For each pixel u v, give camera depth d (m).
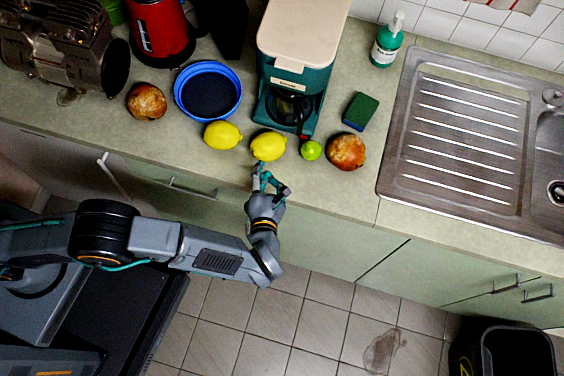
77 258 0.751
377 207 1.152
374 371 1.858
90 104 1.211
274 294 1.945
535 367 1.625
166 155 1.171
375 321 1.929
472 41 1.322
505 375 1.794
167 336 1.862
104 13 1.034
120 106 1.214
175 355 1.839
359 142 1.160
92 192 1.755
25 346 1.065
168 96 1.233
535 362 1.628
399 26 1.178
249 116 1.226
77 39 1.010
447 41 1.345
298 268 1.990
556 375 1.528
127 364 1.582
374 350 1.886
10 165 1.730
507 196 1.187
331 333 1.901
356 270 1.667
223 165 1.170
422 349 1.899
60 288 1.140
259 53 0.955
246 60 1.289
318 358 1.864
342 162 1.147
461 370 1.736
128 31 1.301
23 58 1.117
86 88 1.161
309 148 1.136
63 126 1.184
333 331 1.904
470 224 1.149
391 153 1.206
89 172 1.513
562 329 1.830
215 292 1.934
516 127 1.263
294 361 1.855
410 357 1.885
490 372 1.875
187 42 1.253
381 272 1.591
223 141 1.131
